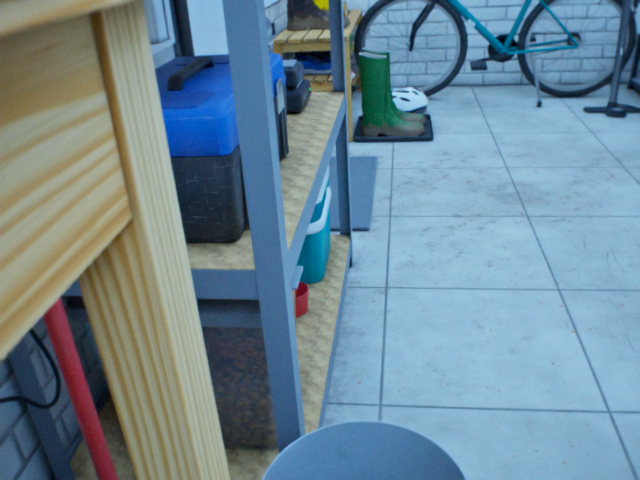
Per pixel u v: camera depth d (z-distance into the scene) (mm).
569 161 2355
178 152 728
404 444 779
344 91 1476
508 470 1036
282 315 749
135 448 359
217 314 842
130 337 318
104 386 1164
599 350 1311
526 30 3017
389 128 2726
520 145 2555
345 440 795
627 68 3395
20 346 830
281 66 1033
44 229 211
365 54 2665
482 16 3366
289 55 3068
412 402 1205
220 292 746
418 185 2218
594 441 1080
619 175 2200
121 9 257
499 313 1462
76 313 874
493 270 1645
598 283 1554
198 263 744
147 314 310
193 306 351
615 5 2902
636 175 2191
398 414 1177
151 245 292
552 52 3408
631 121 2781
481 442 1098
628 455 1047
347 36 2501
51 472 979
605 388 1202
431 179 2264
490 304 1499
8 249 191
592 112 2921
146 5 1437
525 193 2099
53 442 917
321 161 1065
